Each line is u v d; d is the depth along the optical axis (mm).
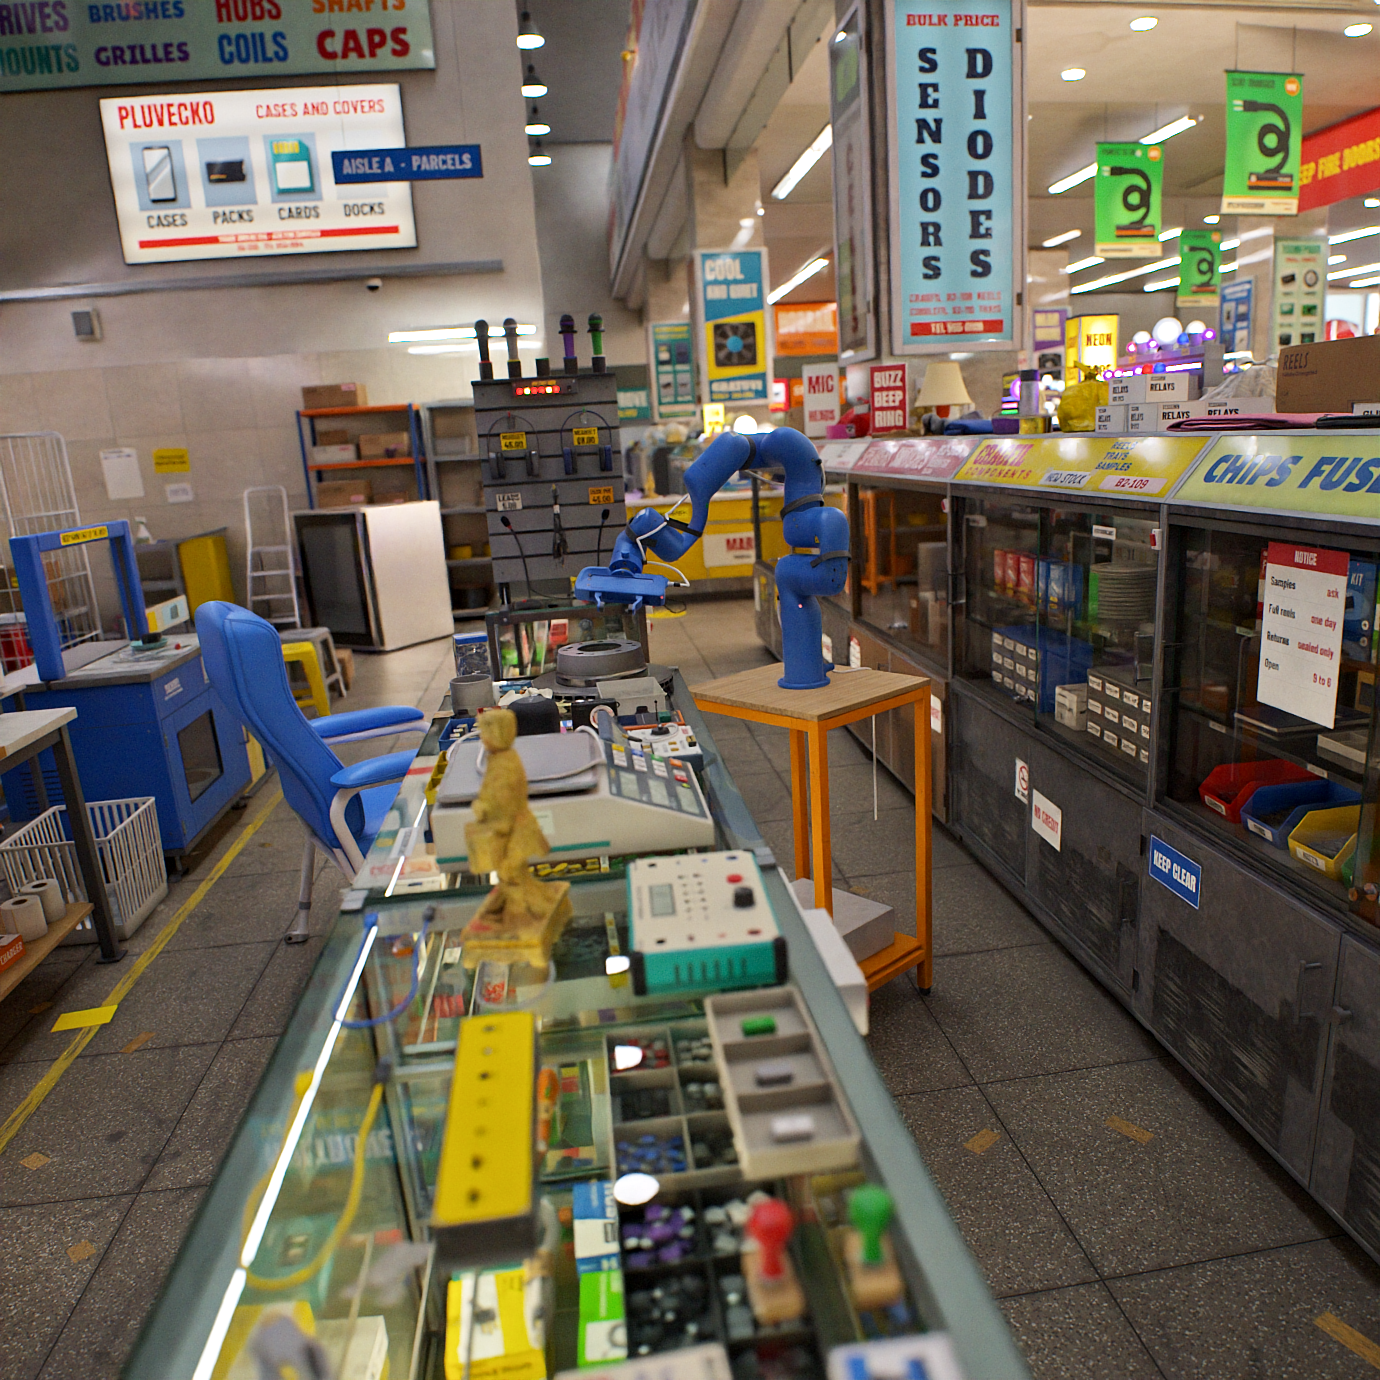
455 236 8929
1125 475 2389
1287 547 1828
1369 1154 1698
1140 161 11507
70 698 3621
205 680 4174
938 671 3699
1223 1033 2102
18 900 2941
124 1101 2482
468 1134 718
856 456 4689
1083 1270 1823
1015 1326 1717
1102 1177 2049
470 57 8579
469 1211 643
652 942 968
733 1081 826
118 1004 2947
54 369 8751
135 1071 2607
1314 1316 1687
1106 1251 1862
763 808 4223
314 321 8949
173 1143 2316
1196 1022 2200
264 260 8767
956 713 3602
